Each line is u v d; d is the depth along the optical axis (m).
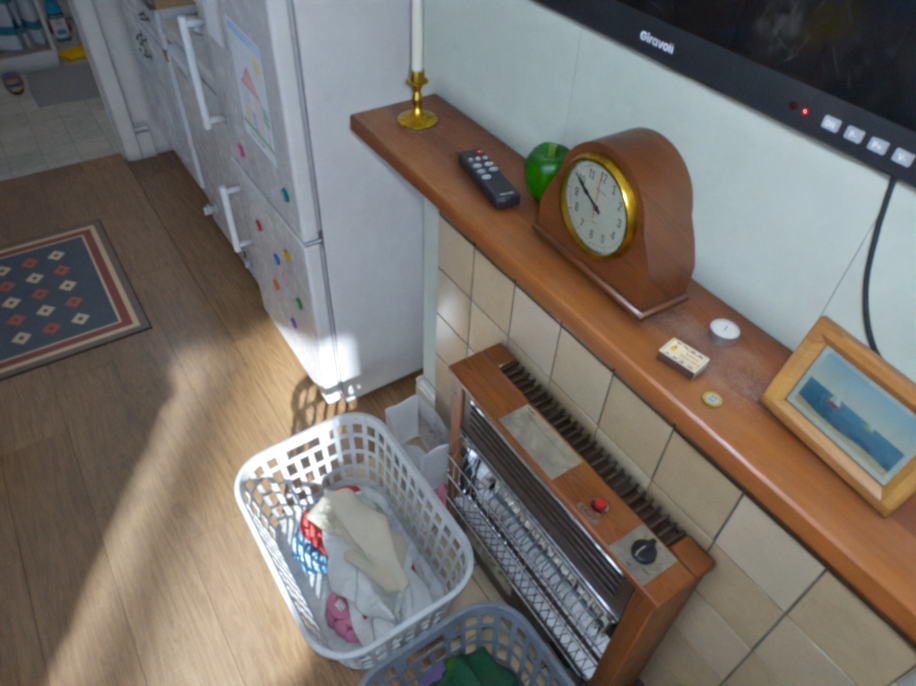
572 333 1.249
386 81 1.531
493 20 1.151
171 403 2.179
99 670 1.591
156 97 2.914
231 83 1.698
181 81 2.381
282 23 1.321
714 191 0.895
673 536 1.188
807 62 0.636
